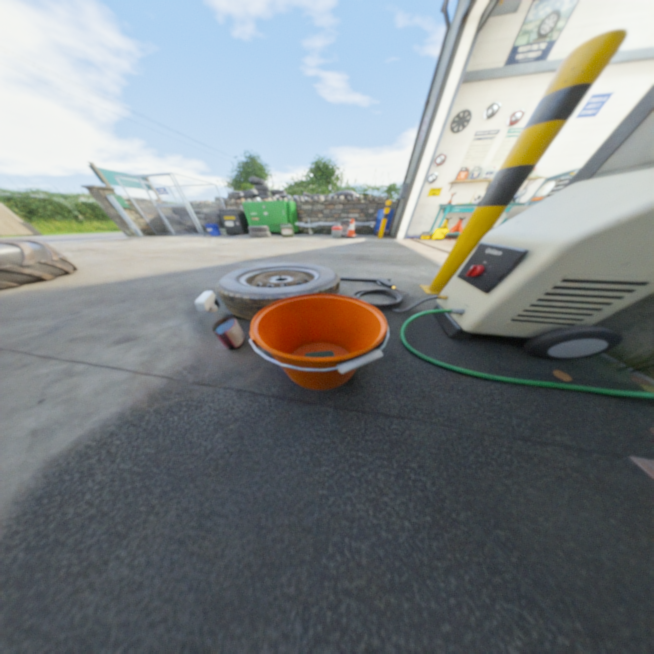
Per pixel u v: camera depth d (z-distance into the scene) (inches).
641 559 8.58
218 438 13.50
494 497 10.54
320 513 10.00
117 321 29.74
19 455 12.60
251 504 10.33
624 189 12.79
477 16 83.07
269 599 7.73
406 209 145.74
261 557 8.69
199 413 15.28
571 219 14.18
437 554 8.74
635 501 10.35
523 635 7.02
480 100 111.97
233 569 8.40
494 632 7.08
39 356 22.00
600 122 110.30
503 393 16.88
